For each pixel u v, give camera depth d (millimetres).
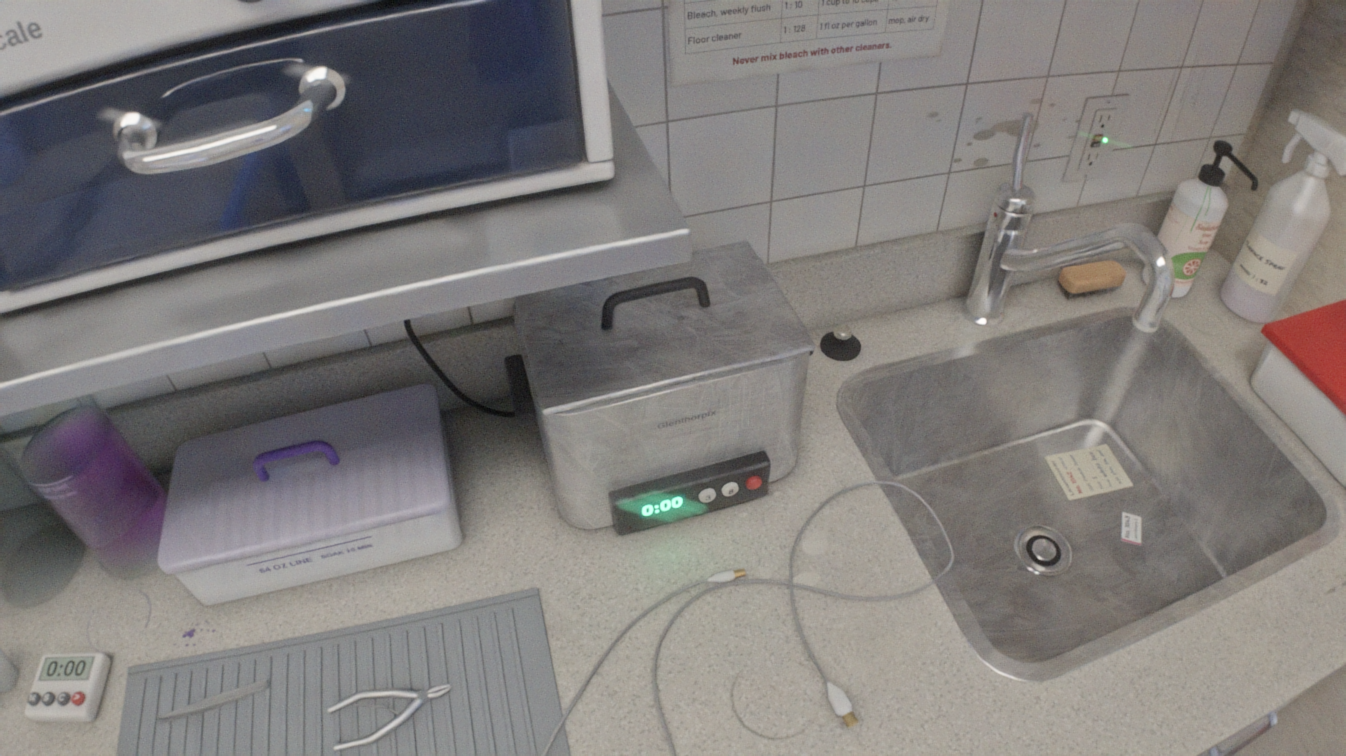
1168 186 953
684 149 723
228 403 743
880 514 729
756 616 657
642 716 595
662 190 402
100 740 561
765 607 663
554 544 715
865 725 583
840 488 753
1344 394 696
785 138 745
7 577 675
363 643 638
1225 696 570
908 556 694
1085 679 596
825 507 737
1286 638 601
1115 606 837
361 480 672
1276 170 917
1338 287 860
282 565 651
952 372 890
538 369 630
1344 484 711
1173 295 946
